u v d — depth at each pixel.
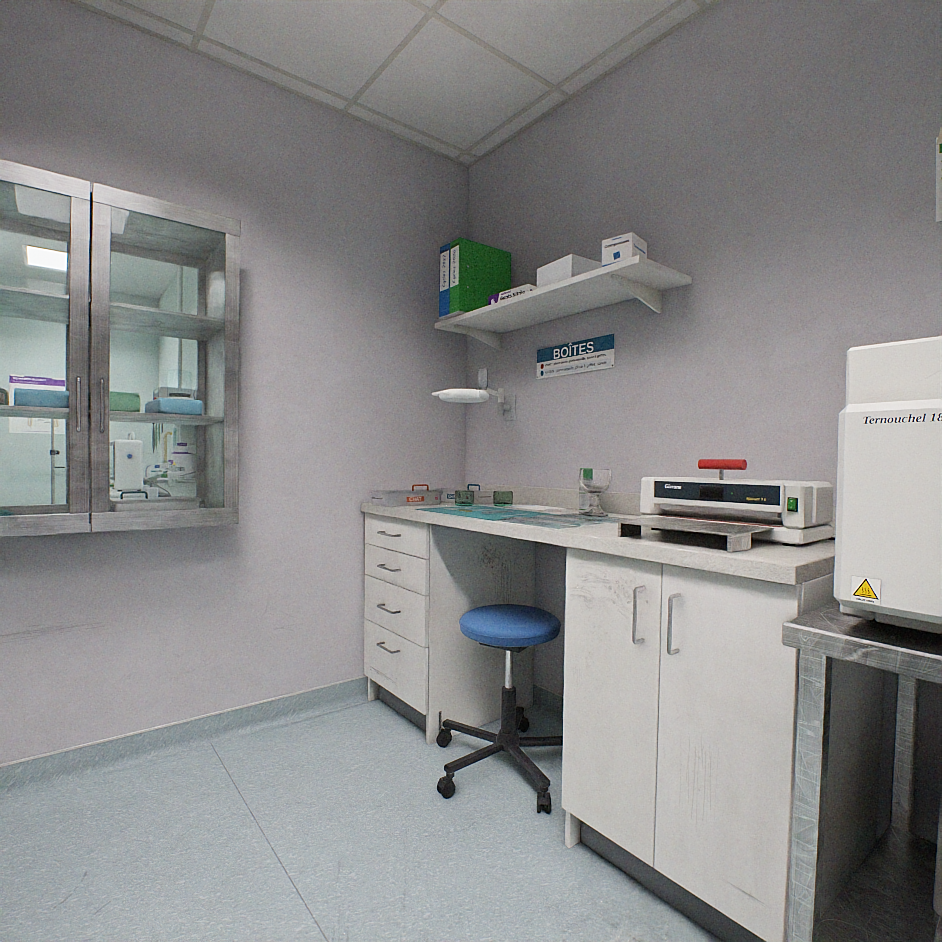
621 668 1.362
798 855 0.934
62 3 1.736
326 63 2.050
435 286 2.681
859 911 1.058
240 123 2.097
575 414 2.240
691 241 1.832
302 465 2.290
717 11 1.746
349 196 2.388
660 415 1.931
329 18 1.833
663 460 1.922
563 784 1.515
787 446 1.598
